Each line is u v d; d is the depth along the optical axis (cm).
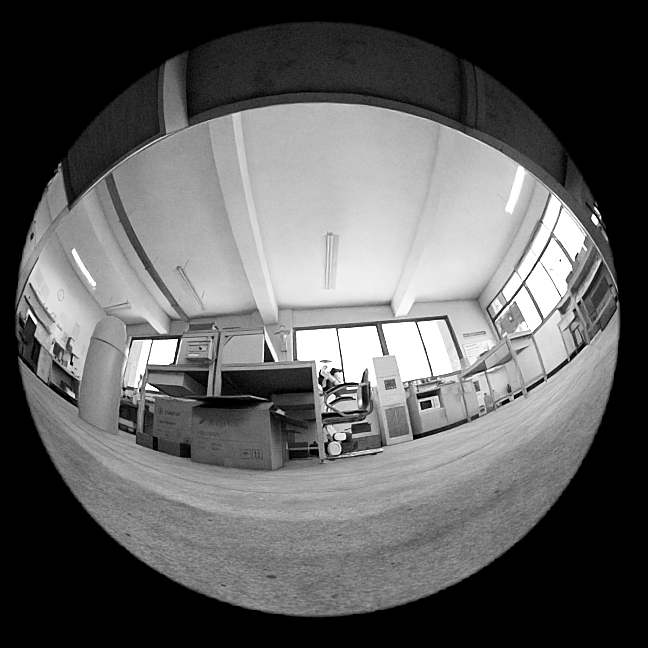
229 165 202.5
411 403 368.8
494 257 400.8
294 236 352.6
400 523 13.7
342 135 212.6
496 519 5.1
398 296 475.7
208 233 322.8
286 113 179.0
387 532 12.2
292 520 19.2
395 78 24.7
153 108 16.2
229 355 174.1
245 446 97.9
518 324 197.5
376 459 105.9
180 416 146.9
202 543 7.9
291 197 291.6
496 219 309.2
